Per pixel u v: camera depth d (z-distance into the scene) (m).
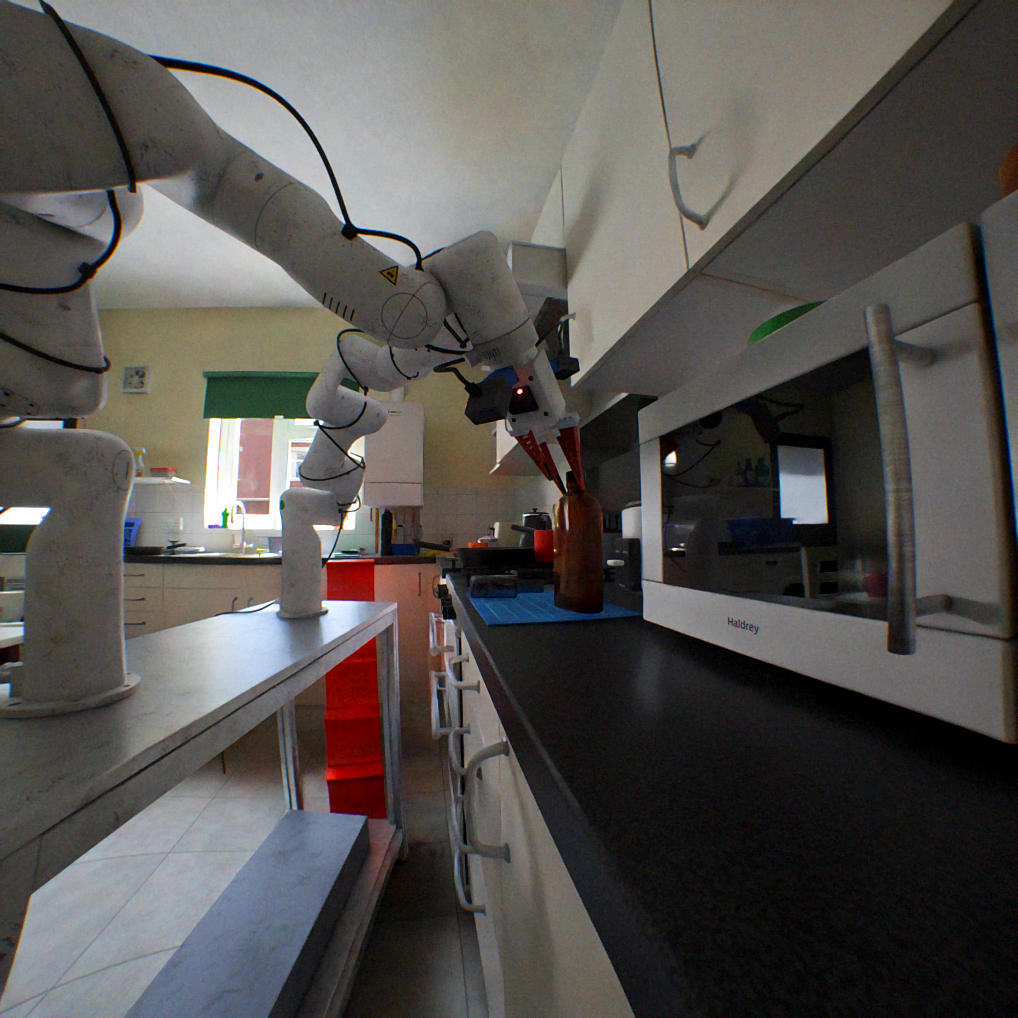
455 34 1.162
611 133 0.746
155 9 1.085
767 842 0.125
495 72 1.298
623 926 0.108
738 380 0.323
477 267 0.393
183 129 0.253
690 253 0.531
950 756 0.159
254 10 1.077
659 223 0.602
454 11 1.097
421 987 0.717
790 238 0.452
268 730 1.933
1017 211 0.143
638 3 0.609
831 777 0.158
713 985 0.079
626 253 0.717
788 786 0.157
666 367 0.887
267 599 2.241
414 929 0.863
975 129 0.302
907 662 0.187
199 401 2.724
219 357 2.771
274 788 1.437
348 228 0.326
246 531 2.747
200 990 0.529
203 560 2.154
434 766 1.700
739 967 0.083
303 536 0.938
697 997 0.077
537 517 1.743
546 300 1.114
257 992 0.525
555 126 1.539
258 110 1.367
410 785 1.543
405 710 2.305
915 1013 0.076
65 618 0.351
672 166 0.487
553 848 0.243
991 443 0.153
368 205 1.970
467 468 3.124
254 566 2.237
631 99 0.655
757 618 0.302
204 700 0.409
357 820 0.979
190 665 0.522
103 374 0.378
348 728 1.425
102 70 0.229
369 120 1.471
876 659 0.205
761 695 0.263
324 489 0.953
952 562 0.168
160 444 2.645
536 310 1.161
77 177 0.247
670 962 0.086
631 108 0.658
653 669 0.336
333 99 1.361
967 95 0.279
